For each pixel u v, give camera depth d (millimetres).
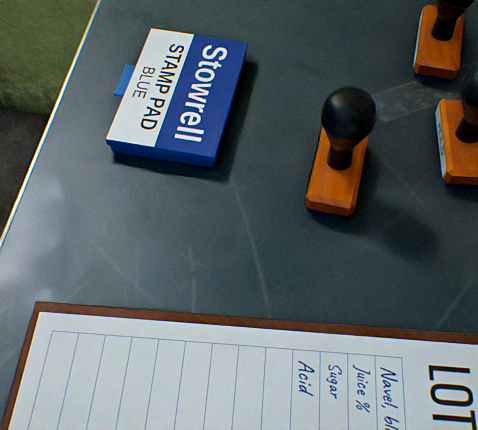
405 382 366
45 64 1541
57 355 373
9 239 419
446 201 437
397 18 535
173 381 365
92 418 354
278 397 361
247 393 362
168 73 479
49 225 425
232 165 452
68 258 411
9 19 1447
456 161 432
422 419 355
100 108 480
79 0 1377
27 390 362
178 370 368
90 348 375
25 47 1507
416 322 390
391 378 367
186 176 447
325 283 403
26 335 380
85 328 382
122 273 406
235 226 425
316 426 352
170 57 488
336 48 516
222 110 460
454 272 408
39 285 401
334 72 501
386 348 377
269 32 525
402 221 428
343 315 392
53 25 1442
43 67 1550
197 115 457
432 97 488
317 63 507
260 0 546
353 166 430
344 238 421
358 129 386
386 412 357
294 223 427
